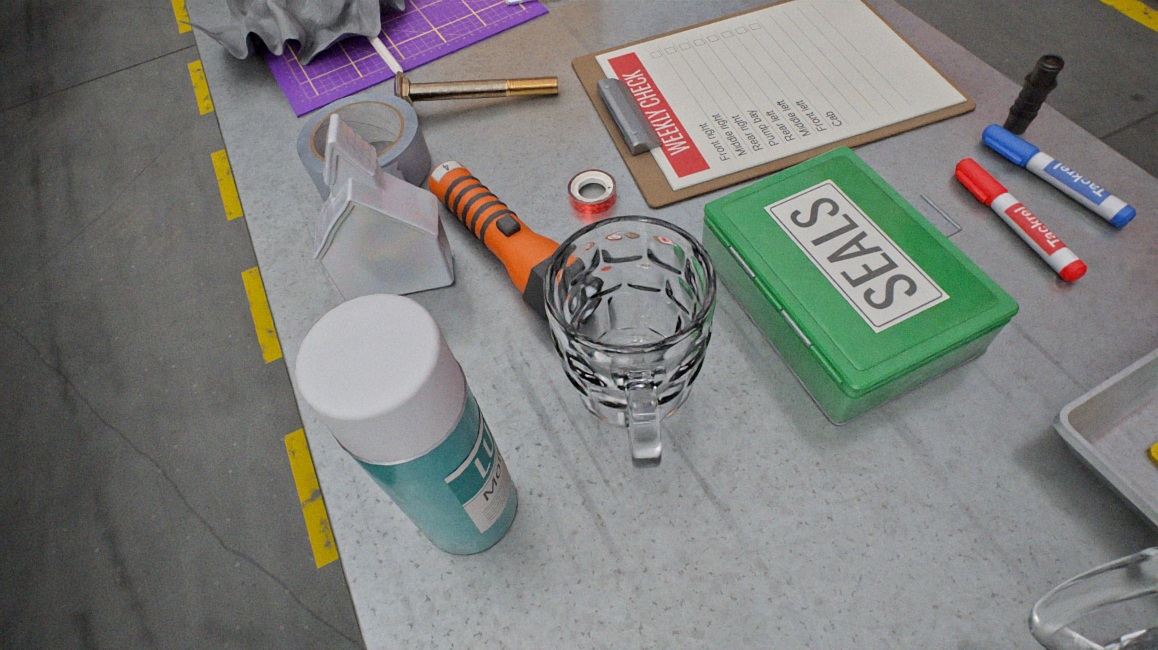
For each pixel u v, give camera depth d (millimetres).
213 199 1820
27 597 1257
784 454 448
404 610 414
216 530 1297
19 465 1416
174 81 2145
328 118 619
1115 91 1742
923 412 456
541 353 509
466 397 318
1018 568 397
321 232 494
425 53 733
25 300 1676
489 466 368
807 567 407
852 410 440
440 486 336
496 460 382
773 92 641
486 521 398
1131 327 477
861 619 389
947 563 402
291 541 1272
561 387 491
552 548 427
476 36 742
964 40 1910
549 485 451
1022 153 559
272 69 742
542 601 410
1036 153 556
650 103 648
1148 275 499
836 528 419
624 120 619
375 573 429
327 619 1187
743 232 486
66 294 1675
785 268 465
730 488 439
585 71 688
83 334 1599
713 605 400
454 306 541
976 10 1981
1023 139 587
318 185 600
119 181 1897
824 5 711
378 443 287
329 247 493
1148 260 507
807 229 482
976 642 377
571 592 412
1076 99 1739
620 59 690
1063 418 408
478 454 347
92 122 2063
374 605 418
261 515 1306
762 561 412
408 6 788
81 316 1631
